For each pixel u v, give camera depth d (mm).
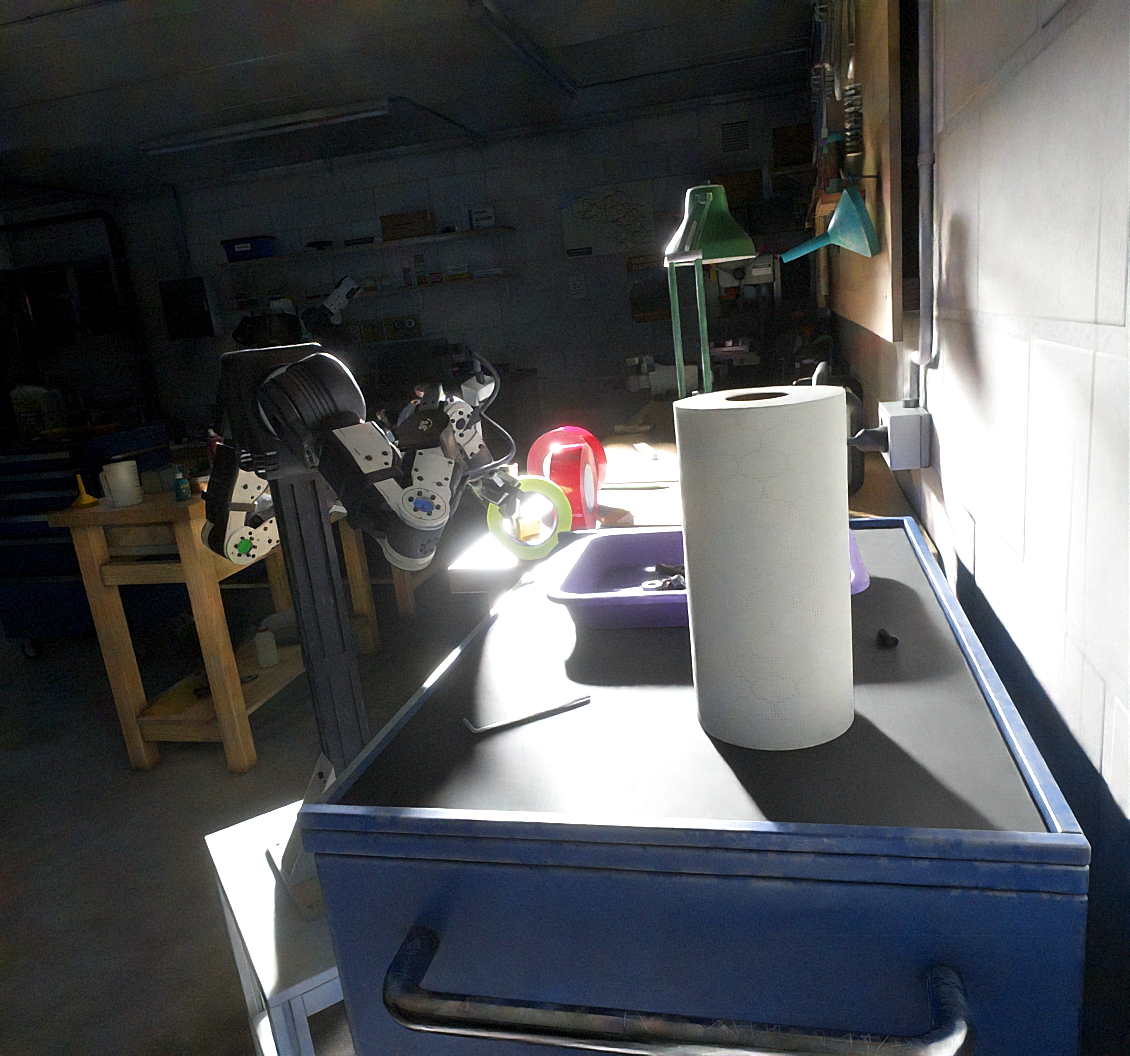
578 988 538
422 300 5994
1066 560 601
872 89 1325
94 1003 1754
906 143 1277
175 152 5214
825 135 2115
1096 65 505
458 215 5781
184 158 5401
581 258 5676
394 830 537
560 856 514
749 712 577
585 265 5681
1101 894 562
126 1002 1748
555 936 531
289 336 4974
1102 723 544
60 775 2747
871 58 1320
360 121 4946
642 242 5557
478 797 561
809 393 556
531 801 550
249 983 1477
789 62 4667
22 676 3673
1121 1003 534
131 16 3070
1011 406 736
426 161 5732
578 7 3469
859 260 1695
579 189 5558
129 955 1884
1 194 5888
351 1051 1569
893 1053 428
